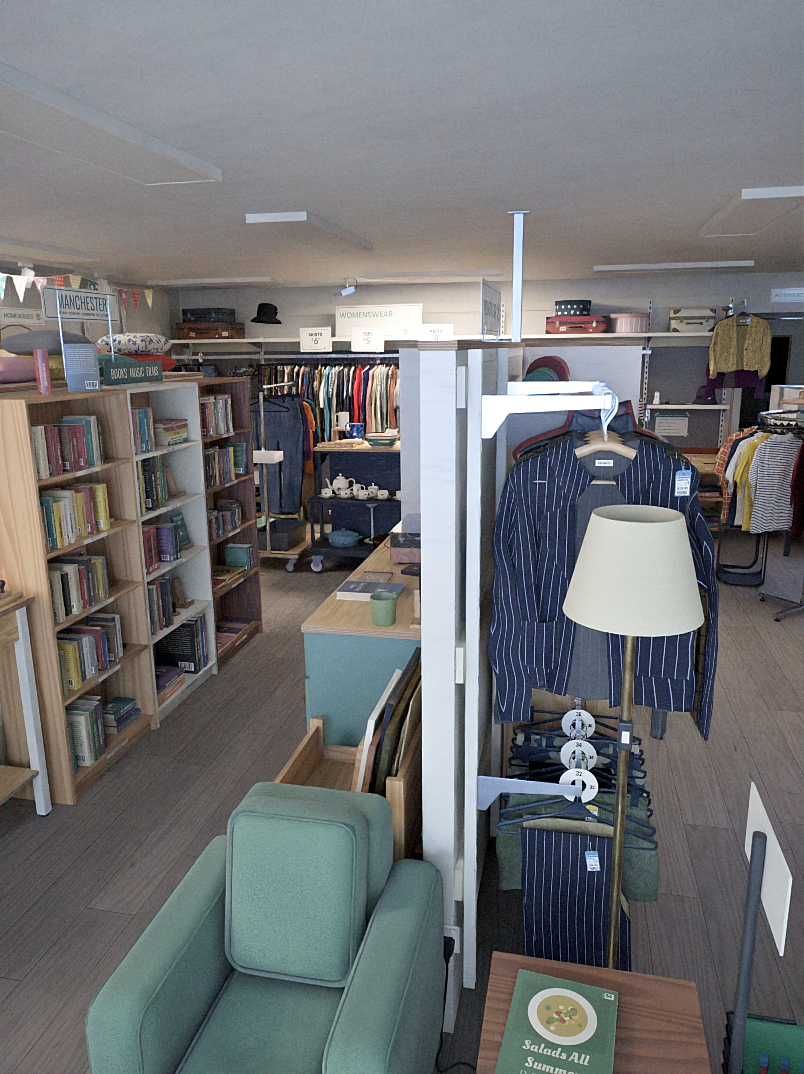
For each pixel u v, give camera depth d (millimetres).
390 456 6406
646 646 1825
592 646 1869
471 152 2533
